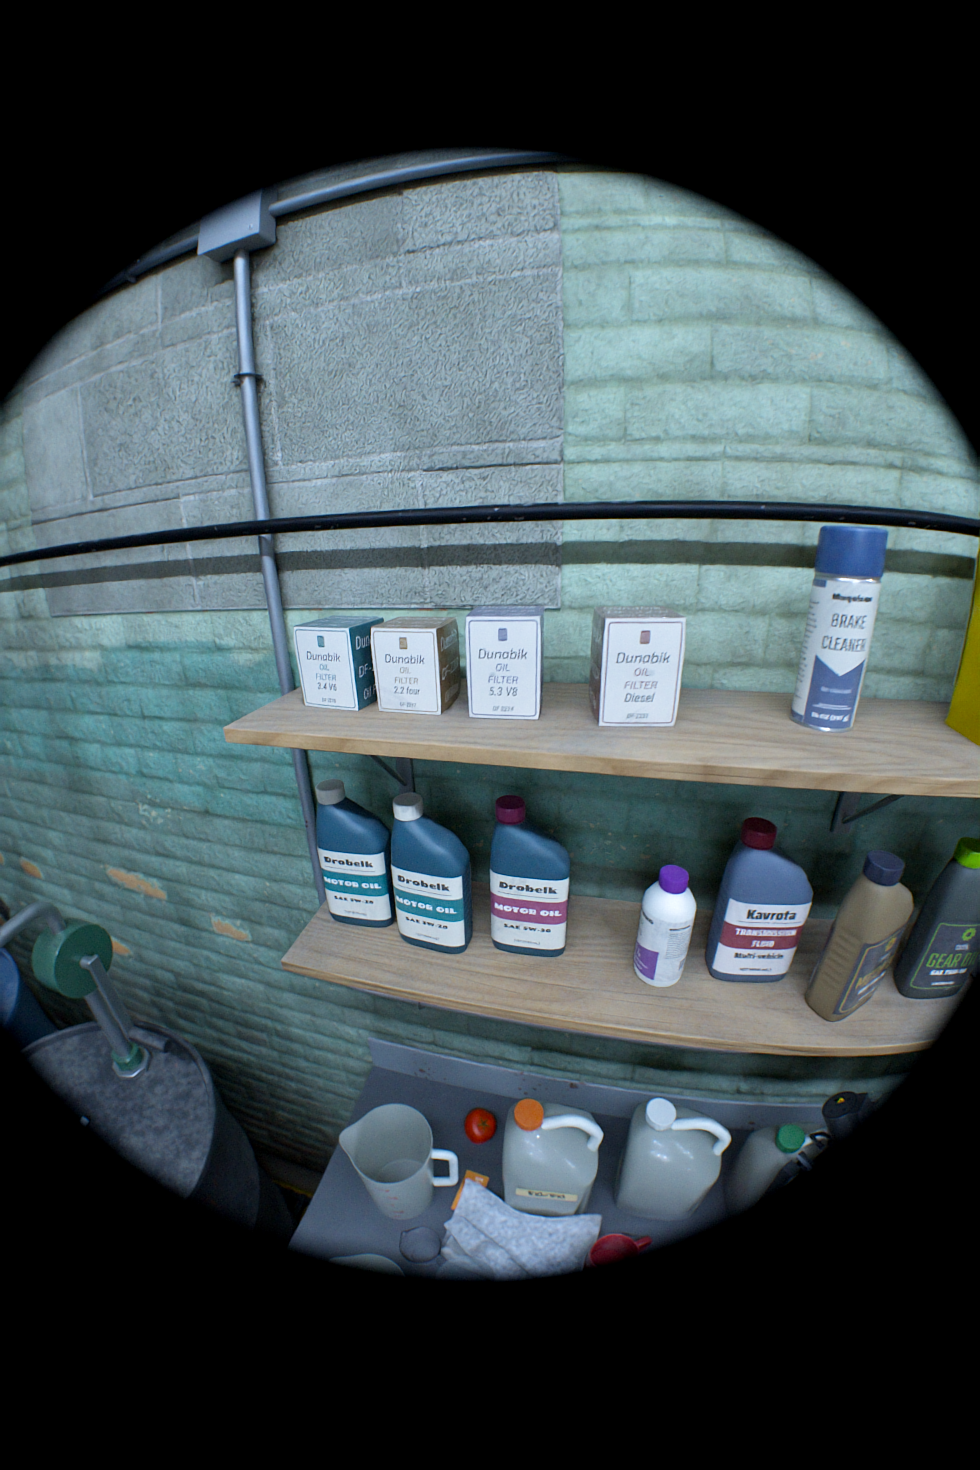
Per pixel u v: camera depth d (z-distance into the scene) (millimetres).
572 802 744
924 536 509
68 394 714
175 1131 773
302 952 690
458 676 618
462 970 657
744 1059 843
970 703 448
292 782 865
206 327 627
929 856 637
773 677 611
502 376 570
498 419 588
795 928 565
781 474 532
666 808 708
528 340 548
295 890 962
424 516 591
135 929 1190
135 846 1056
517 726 527
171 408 681
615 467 575
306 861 930
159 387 674
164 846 1025
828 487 523
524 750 468
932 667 554
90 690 923
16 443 773
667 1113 703
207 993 1198
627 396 545
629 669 493
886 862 473
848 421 492
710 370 517
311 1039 1148
